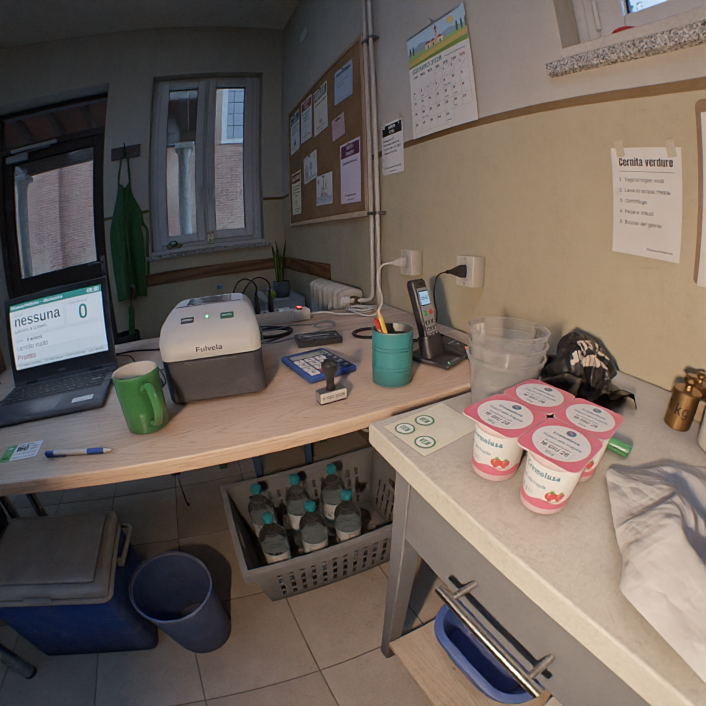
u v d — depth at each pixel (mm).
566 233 598
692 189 320
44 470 326
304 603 843
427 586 892
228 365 548
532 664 209
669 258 396
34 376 585
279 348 823
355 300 1354
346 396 564
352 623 774
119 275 2004
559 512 243
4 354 1720
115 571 593
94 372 649
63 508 1051
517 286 758
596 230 529
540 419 282
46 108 1450
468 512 264
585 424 264
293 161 2086
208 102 2019
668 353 428
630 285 485
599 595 152
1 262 1635
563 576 179
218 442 442
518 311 770
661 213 388
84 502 1124
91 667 471
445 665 513
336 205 1586
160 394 464
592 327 585
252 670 597
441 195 934
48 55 1193
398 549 467
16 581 406
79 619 471
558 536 217
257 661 627
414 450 359
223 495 999
